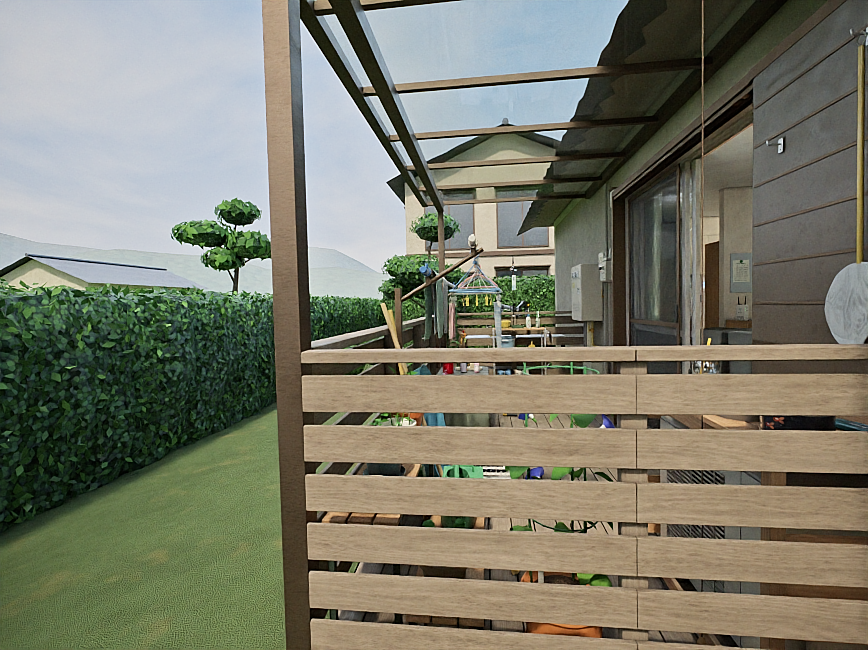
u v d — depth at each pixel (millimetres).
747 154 4038
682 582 1751
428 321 2532
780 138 1683
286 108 1119
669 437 1003
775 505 981
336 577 1117
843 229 1397
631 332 3872
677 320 2924
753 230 1862
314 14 1818
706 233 7095
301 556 1165
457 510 1071
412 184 4410
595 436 1023
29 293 2792
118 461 2952
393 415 1811
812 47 1513
